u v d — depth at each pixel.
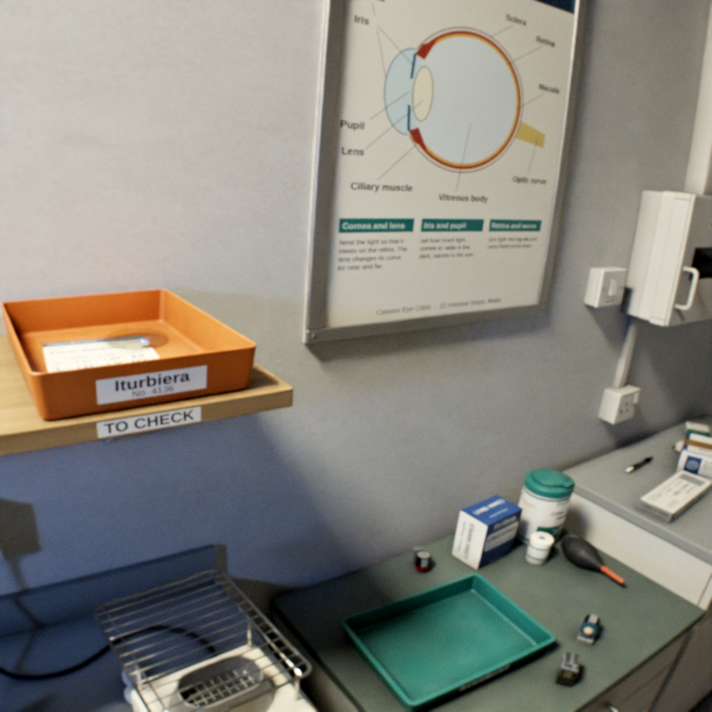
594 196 1.129
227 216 0.748
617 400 1.345
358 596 0.988
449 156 0.899
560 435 1.328
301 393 0.898
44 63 0.577
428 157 0.879
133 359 0.585
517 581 1.042
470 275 1.002
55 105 0.598
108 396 0.465
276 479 0.925
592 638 0.882
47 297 0.659
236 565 0.937
